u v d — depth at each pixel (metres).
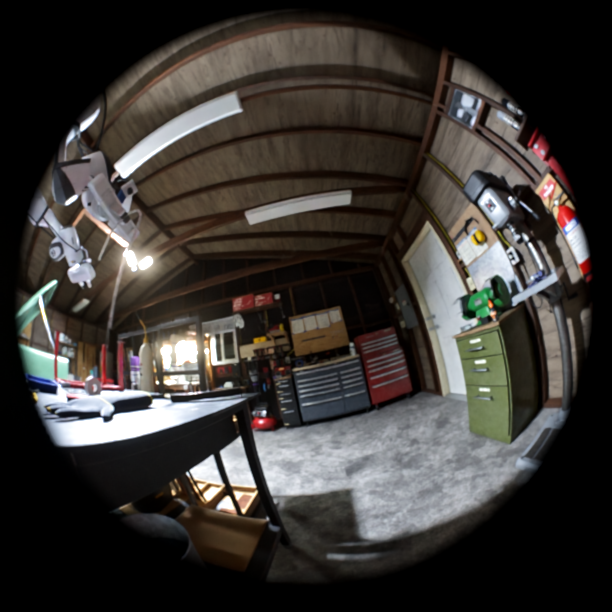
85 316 2.641
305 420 2.235
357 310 3.329
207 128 1.223
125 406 0.214
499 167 0.490
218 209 2.583
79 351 2.105
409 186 1.628
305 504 0.609
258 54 0.476
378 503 0.484
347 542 0.248
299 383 2.449
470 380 0.811
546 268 0.300
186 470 0.224
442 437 0.867
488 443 0.457
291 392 2.423
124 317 3.946
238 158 1.702
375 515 0.394
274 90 0.655
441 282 1.708
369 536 0.255
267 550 0.169
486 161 0.577
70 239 0.252
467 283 1.198
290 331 3.318
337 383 2.365
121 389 0.529
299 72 0.706
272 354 3.195
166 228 2.799
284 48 0.437
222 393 0.506
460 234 1.128
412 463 0.744
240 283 3.801
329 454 1.274
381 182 1.756
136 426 0.147
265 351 3.120
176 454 0.228
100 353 2.776
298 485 0.837
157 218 2.587
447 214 1.293
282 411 2.326
